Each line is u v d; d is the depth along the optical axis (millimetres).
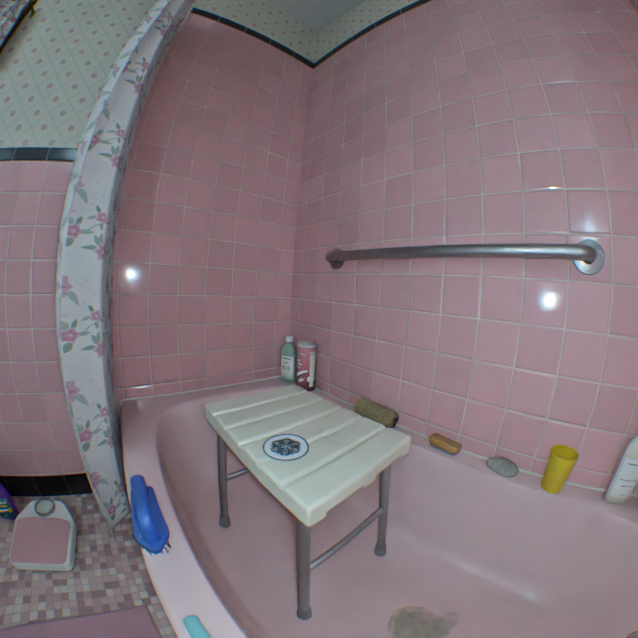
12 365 398
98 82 458
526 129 469
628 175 300
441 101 630
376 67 798
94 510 495
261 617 314
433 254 625
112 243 575
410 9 635
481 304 598
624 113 257
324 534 622
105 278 486
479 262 599
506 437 533
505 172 529
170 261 801
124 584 290
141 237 717
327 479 369
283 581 438
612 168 328
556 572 276
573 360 431
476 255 547
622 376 340
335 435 511
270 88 957
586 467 370
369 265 861
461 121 595
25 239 418
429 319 706
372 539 605
